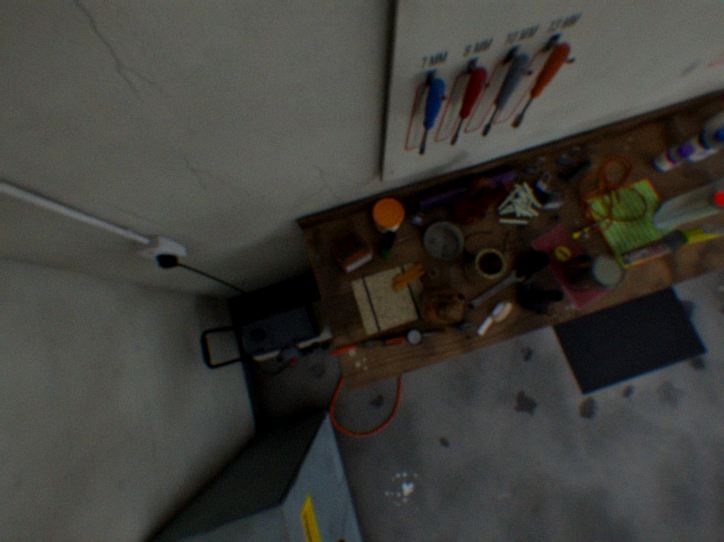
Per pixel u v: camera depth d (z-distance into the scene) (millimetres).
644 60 678
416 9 396
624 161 1081
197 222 816
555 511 1628
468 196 909
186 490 1033
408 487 1668
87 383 808
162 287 1239
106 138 475
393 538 1619
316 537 968
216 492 1044
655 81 788
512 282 990
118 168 543
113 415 853
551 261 1007
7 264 708
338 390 1776
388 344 935
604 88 742
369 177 875
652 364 1772
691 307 1840
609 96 789
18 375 662
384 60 496
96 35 341
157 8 335
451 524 1627
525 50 531
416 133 676
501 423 1727
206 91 450
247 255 1187
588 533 1603
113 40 351
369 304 990
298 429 1509
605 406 1733
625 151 1089
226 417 1411
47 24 318
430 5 397
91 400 805
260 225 958
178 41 373
